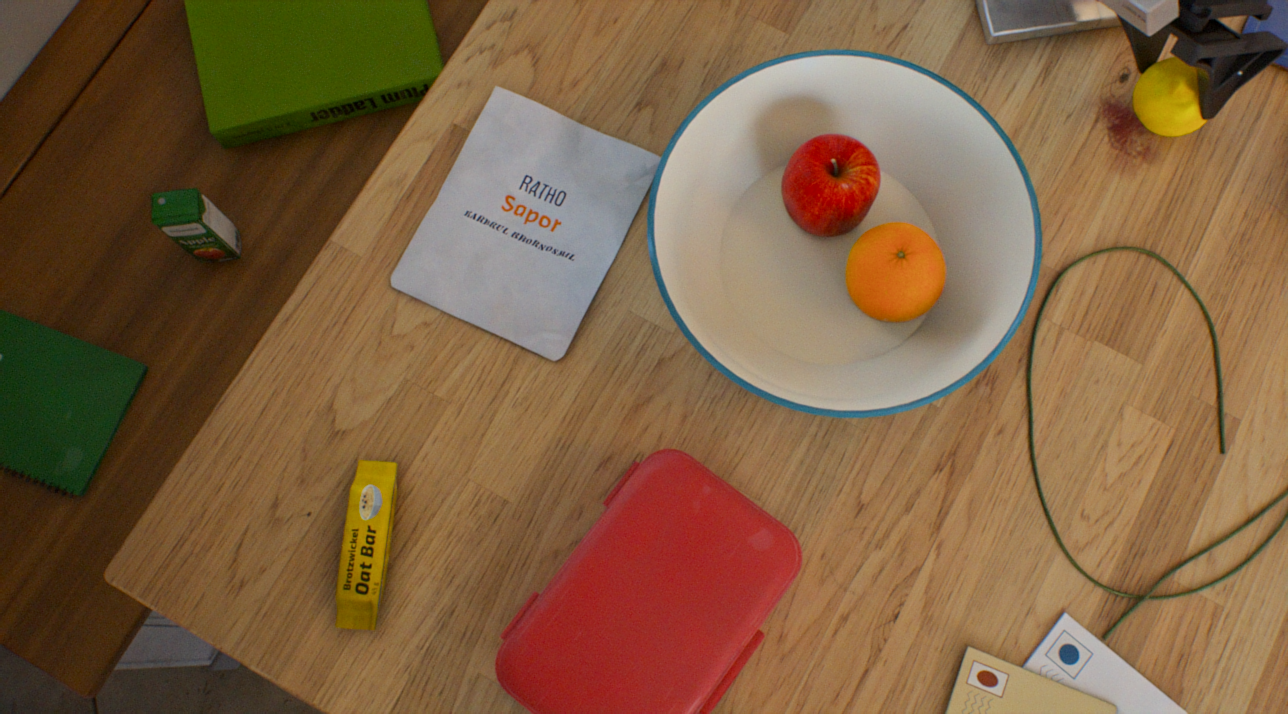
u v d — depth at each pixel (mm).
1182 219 919
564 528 855
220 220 1170
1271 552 850
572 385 884
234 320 1210
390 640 834
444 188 922
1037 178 928
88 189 1248
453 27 1300
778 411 878
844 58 865
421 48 1242
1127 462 868
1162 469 867
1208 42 782
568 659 759
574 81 951
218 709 1547
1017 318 808
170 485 864
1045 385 883
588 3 970
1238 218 919
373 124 1268
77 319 1210
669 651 760
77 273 1223
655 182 834
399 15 1253
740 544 778
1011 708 816
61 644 1123
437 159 933
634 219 919
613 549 778
